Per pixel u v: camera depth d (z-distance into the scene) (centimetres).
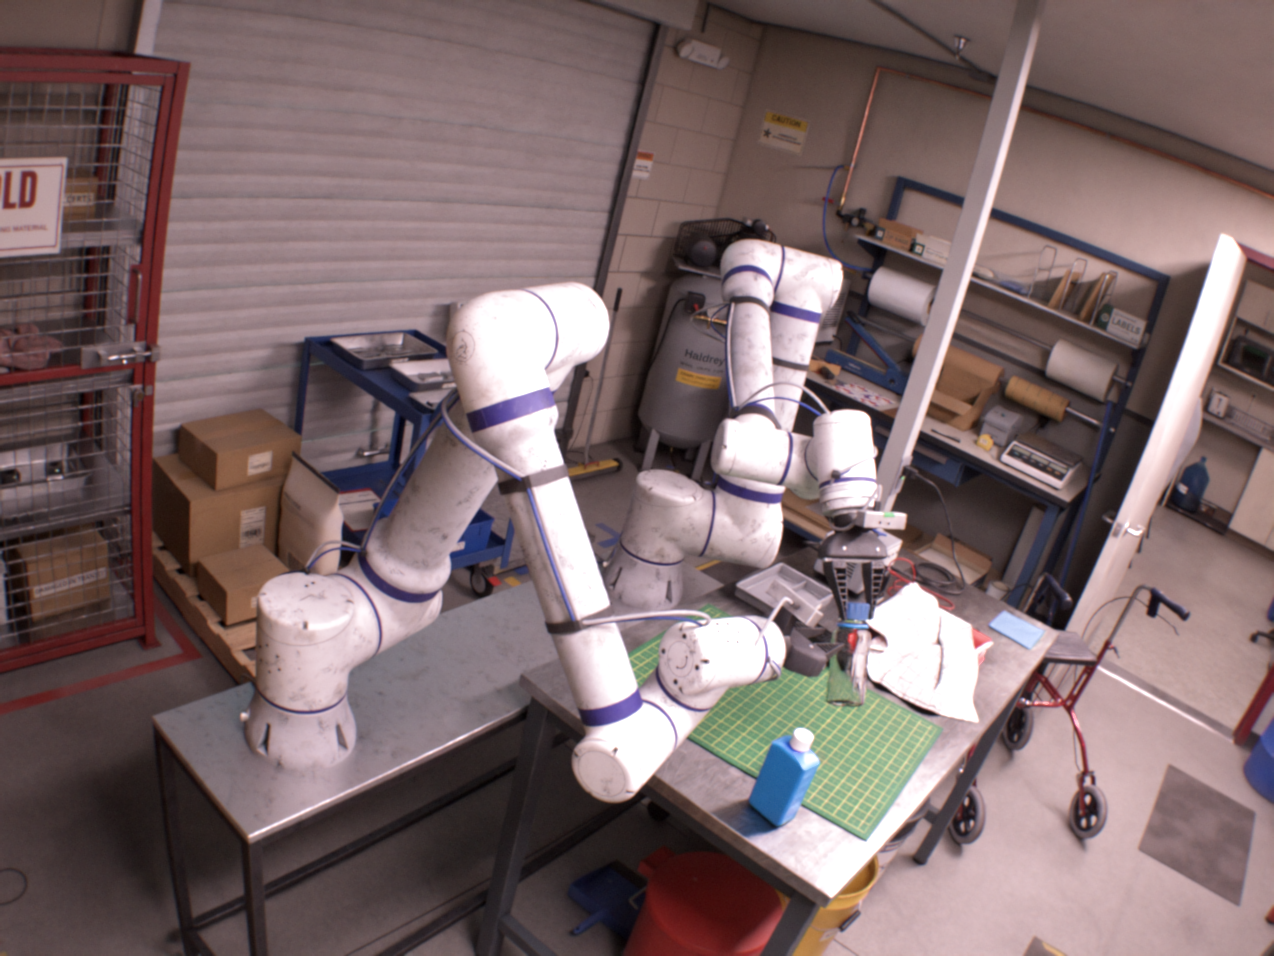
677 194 489.1
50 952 160.3
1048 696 356.4
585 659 116.6
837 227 475.6
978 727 184.2
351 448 383.9
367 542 144.9
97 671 252.5
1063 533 418.1
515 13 351.9
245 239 305.6
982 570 417.2
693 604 206.9
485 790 258.8
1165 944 241.1
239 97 279.2
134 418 238.5
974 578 411.8
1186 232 359.0
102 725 233.0
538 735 171.1
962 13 270.8
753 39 477.9
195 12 251.4
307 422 361.5
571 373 476.8
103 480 259.3
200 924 165.5
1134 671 420.5
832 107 464.0
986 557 436.4
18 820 190.2
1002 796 306.8
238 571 283.7
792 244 494.7
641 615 115.9
